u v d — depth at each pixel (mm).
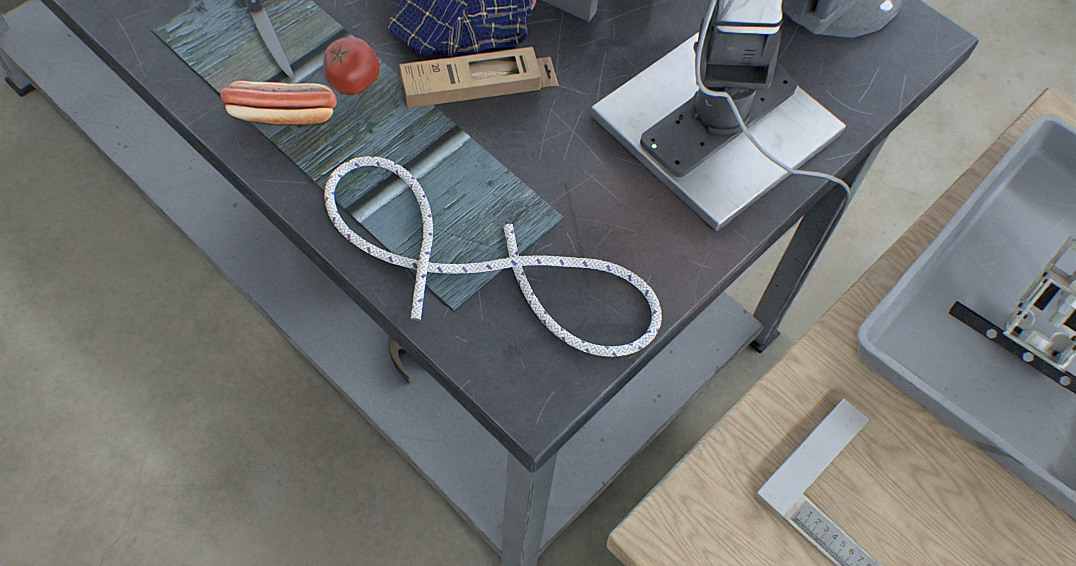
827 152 1245
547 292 1140
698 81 1059
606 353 1099
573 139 1237
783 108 1250
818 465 1049
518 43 1295
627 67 1292
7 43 2117
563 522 1713
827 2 1243
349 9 1313
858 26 1318
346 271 1140
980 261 1181
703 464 1056
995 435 1032
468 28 1281
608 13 1331
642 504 1034
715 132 1212
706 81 1158
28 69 2089
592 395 1085
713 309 1910
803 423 1082
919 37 1334
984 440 1052
